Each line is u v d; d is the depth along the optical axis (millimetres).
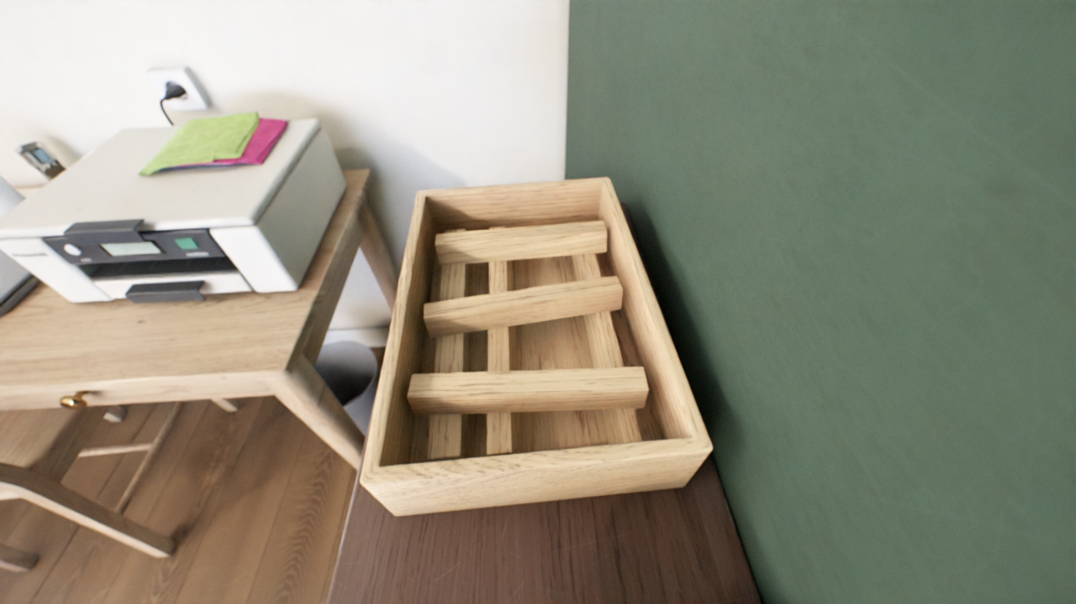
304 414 774
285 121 800
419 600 205
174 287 681
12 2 756
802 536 169
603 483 219
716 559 213
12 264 767
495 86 908
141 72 852
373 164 1031
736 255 210
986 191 95
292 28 808
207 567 1101
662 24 297
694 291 267
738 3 195
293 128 806
